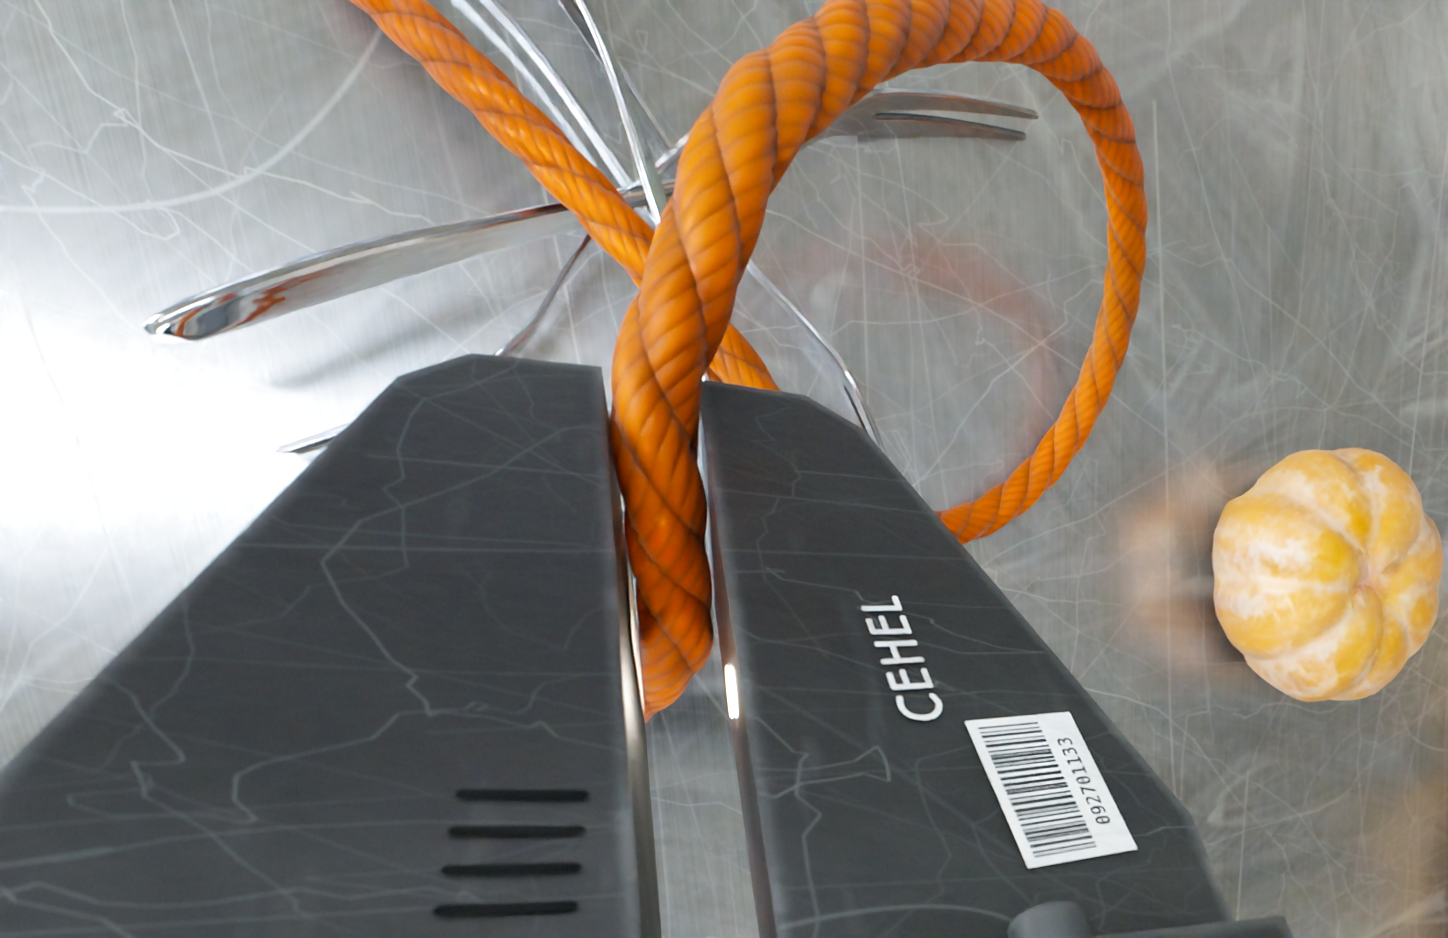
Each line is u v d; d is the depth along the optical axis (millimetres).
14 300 134
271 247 145
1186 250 216
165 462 145
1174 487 230
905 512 93
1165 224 212
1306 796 278
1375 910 306
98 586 145
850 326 186
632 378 86
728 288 87
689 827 196
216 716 60
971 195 191
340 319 150
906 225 186
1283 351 235
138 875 53
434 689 66
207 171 139
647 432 87
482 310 158
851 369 188
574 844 62
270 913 54
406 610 68
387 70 146
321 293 132
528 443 82
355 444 76
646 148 148
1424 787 302
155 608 149
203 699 60
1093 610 228
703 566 100
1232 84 211
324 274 130
